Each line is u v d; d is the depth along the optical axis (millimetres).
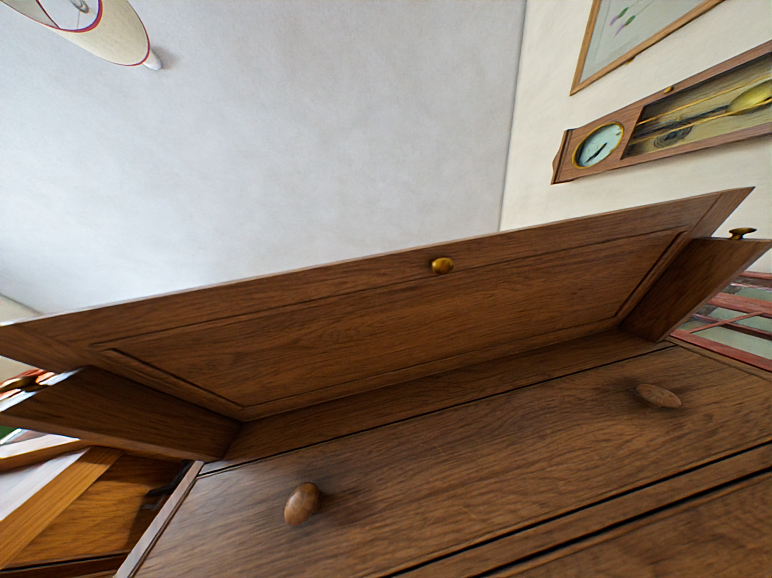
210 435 278
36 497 224
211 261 1550
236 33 932
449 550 171
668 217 236
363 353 281
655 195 854
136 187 1194
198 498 238
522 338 352
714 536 158
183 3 858
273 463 262
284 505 219
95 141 1049
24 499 219
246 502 227
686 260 284
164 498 329
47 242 1270
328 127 1204
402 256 194
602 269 274
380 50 1056
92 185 1150
